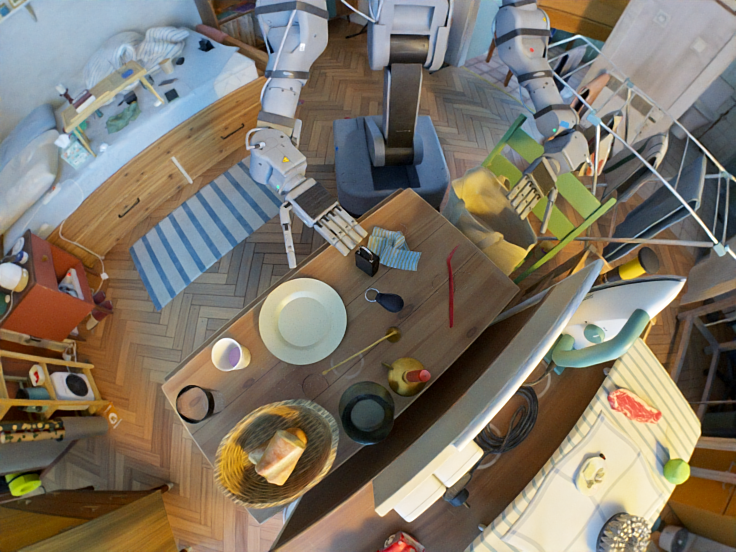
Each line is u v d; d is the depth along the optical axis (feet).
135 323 4.457
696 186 1.697
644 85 3.440
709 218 5.195
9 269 2.402
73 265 4.171
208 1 4.535
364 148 4.004
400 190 2.425
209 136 4.826
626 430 1.091
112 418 3.828
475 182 2.719
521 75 1.834
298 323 1.960
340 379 1.853
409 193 2.313
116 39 3.892
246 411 1.783
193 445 3.814
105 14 3.785
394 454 1.539
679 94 2.966
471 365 1.976
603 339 1.207
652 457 1.023
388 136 3.123
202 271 4.742
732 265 1.756
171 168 4.732
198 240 4.949
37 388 2.778
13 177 3.135
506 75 6.721
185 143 4.545
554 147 1.889
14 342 3.159
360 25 7.741
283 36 1.341
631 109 3.827
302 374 1.865
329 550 1.200
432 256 2.125
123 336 4.378
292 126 1.747
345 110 6.024
